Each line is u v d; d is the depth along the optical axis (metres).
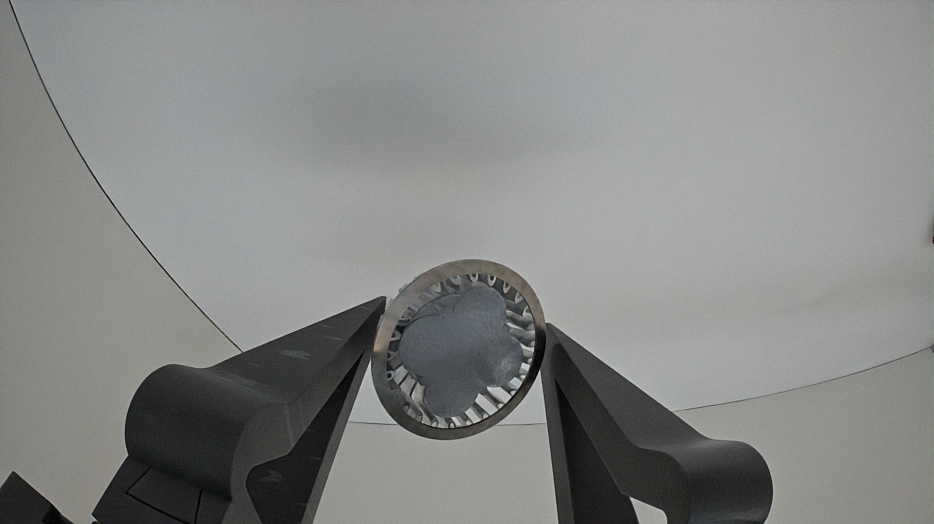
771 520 0.392
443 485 0.497
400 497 0.487
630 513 0.080
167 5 0.133
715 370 0.430
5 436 0.100
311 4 0.147
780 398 0.515
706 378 0.447
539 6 0.151
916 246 0.256
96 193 0.211
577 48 0.165
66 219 0.182
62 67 0.138
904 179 0.199
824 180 0.211
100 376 0.204
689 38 0.156
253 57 0.163
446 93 0.184
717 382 0.460
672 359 0.399
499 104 0.189
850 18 0.127
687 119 0.190
